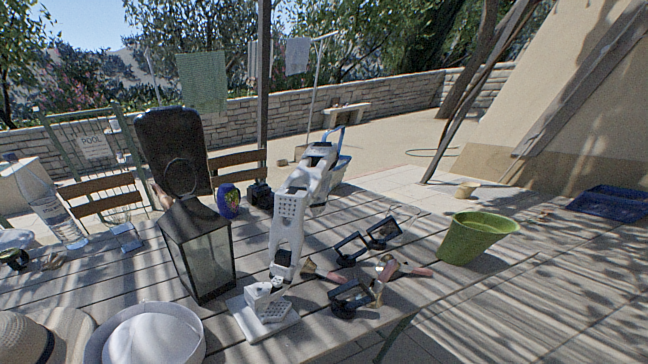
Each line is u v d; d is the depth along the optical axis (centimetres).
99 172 489.2
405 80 640.3
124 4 593.7
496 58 183.0
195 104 379.1
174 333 36.5
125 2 542.1
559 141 205.0
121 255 72.3
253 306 41.7
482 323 119.9
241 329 44.0
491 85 596.2
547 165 215.4
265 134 155.2
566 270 142.4
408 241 62.6
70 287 61.9
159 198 79.3
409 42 803.8
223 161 123.6
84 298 57.7
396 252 59.4
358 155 389.6
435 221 69.1
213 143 557.5
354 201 85.7
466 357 107.0
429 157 342.6
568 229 174.2
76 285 62.4
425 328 120.9
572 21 181.1
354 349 115.9
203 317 48.9
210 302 52.1
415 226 68.1
